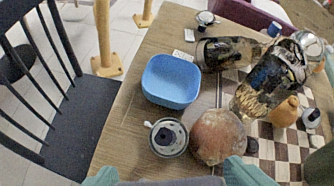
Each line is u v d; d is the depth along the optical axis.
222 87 0.372
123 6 1.772
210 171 0.265
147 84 0.321
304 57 0.323
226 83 0.381
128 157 0.253
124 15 1.673
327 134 0.369
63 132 0.506
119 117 0.286
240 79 0.399
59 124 0.517
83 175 0.450
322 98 0.456
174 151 0.241
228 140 0.240
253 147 0.293
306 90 0.450
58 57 0.483
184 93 0.333
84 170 0.459
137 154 0.259
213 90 0.362
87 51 1.306
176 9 0.522
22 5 0.275
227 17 1.189
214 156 0.238
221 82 0.380
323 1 1.982
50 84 1.071
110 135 0.266
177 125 0.252
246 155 0.292
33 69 1.099
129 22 1.617
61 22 0.438
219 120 0.253
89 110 0.573
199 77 0.315
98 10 0.821
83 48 1.316
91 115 0.565
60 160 0.454
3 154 0.709
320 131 0.368
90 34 1.424
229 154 0.242
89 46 1.341
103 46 1.040
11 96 0.931
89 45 1.347
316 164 0.242
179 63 0.337
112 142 0.260
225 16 1.187
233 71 0.410
